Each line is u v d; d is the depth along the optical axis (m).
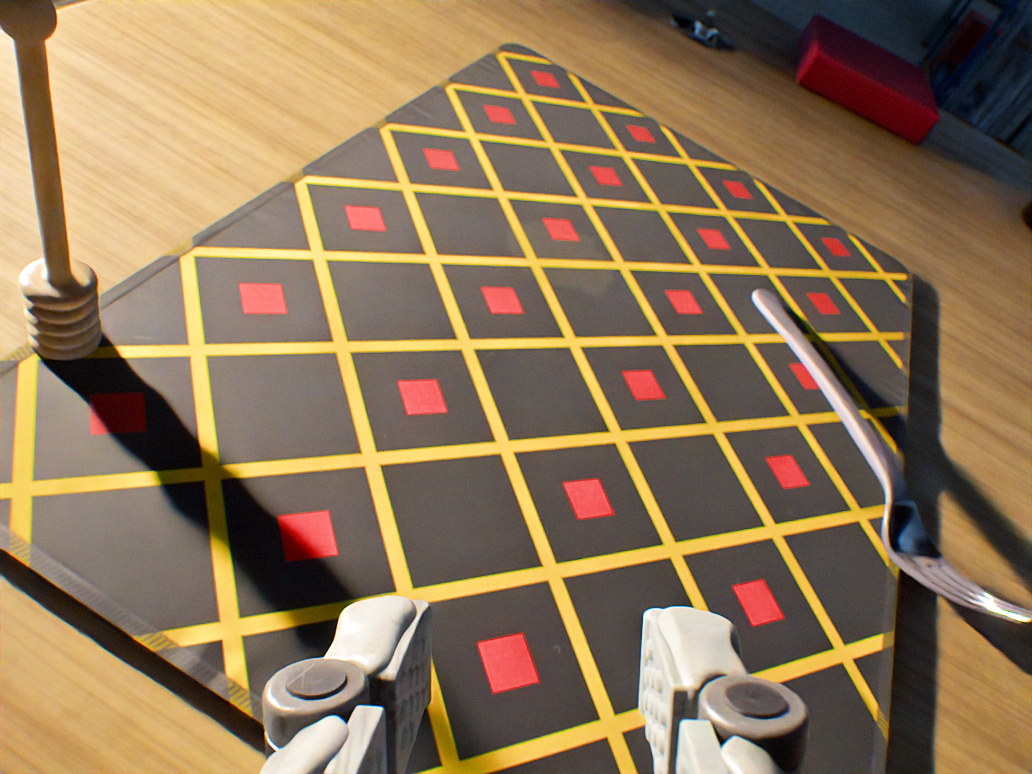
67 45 0.335
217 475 0.222
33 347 0.225
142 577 0.196
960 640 0.284
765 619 0.256
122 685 0.181
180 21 0.378
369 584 0.216
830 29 0.676
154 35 0.363
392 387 0.266
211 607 0.197
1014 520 0.345
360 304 0.287
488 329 0.302
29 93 0.171
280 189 0.315
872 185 0.548
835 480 0.315
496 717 0.204
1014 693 0.276
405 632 0.109
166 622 0.191
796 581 0.271
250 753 0.181
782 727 0.086
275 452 0.233
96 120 0.309
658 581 0.251
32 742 0.167
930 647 0.277
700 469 0.292
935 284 0.477
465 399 0.274
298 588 0.208
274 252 0.290
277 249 0.291
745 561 0.269
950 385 0.403
